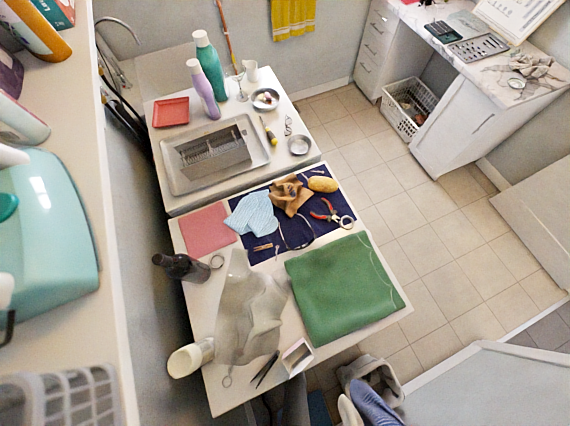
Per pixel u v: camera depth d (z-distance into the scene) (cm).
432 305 165.7
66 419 18.9
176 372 54.2
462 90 148.3
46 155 36.1
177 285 112.5
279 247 87.1
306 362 61.3
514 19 145.1
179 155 105.0
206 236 88.7
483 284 171.5
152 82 166.8
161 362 78.1
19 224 26.4
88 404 21.2
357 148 224.6
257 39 181.5
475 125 149.0
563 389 89.7
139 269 87.0
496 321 161.0
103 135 43.5
